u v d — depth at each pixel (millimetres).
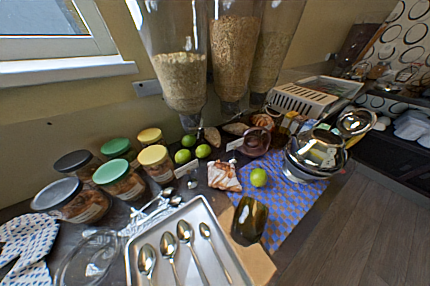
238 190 376
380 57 1348
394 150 1175
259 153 466
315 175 343
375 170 1334
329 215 1137
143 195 387
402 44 1215
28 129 298
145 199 378
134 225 326
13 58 325
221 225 327
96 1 251
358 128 304
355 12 826
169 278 250
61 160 328
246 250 289
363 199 1249
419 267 883
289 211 347
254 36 320
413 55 1192
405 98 1009
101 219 337
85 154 345
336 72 1020
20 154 315
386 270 871
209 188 406
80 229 319
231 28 292
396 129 1260
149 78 379
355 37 833
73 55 377
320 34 745
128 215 344
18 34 324
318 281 831
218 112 633
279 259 278
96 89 326
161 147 367
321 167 307
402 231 1046
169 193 383
